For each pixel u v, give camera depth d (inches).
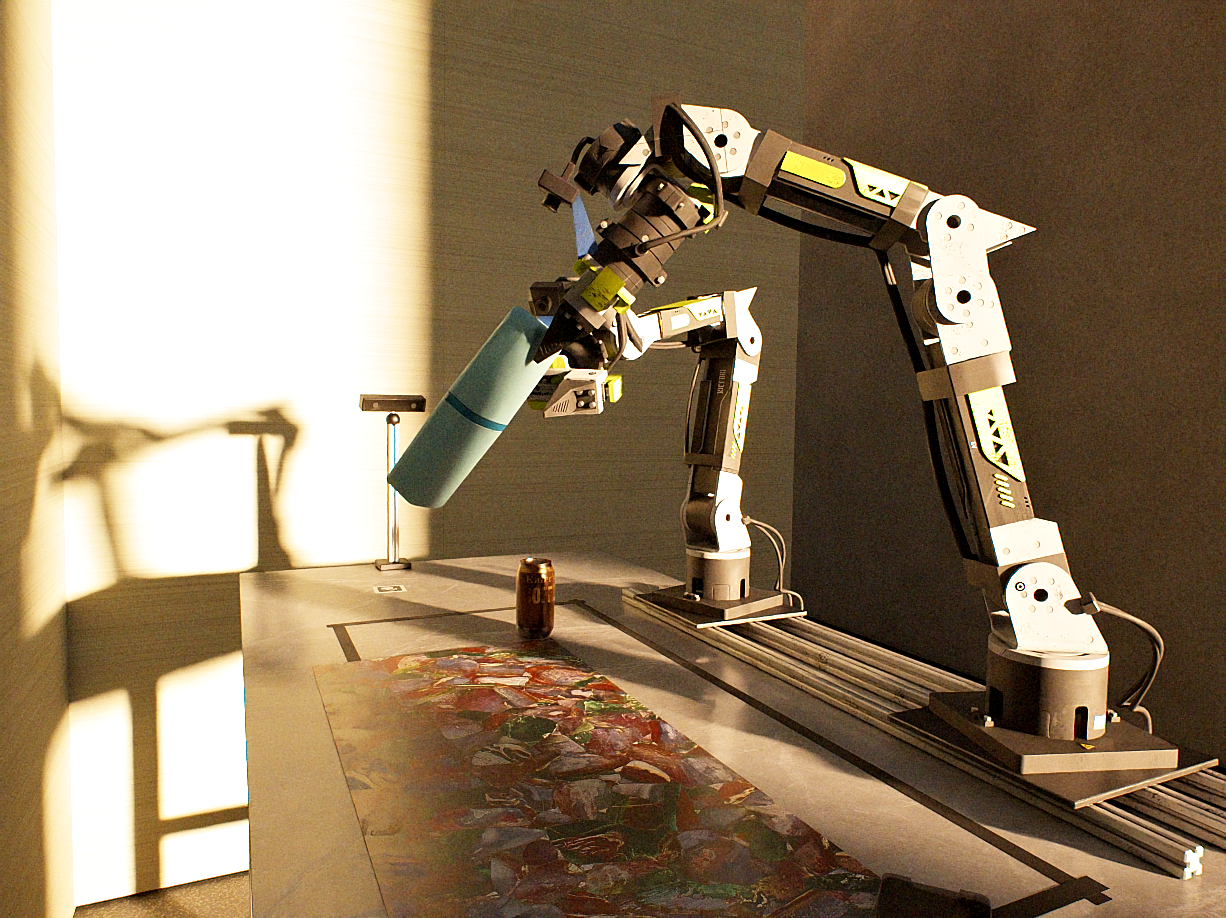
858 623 153.07
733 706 33.02
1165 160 101.89
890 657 37.47
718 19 88.59
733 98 90.02
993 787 26.13
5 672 47.80
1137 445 105.46
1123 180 106.71
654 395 87.88
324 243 72.29
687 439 46.14
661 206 27.69
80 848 66.82
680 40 86.70
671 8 86.00
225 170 68.51
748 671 37.53
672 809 24.28
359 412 74.47
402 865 21.10
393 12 73.69
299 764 27.09
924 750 28.82
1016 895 20.24
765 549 95.63
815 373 163.49
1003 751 25.62
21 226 52.81
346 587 53.89
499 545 81.16
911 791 25.75
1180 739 101.09
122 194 65.39
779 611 44.85
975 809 24.65
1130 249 105.98
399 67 74.21
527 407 81.59
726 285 91.07
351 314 73.65
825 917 19.17
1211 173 97.14
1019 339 121.07
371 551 75.69
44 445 58.45
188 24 66.70
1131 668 106.51
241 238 69.35
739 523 45.63
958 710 28.55
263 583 54.75
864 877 20.85
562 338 27.57
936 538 135.83
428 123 75.65
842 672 36.59
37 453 56.33
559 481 83.59
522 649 40.31
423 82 75.23
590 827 23.16
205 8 67.16
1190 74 99.13
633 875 20.80
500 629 44.11
